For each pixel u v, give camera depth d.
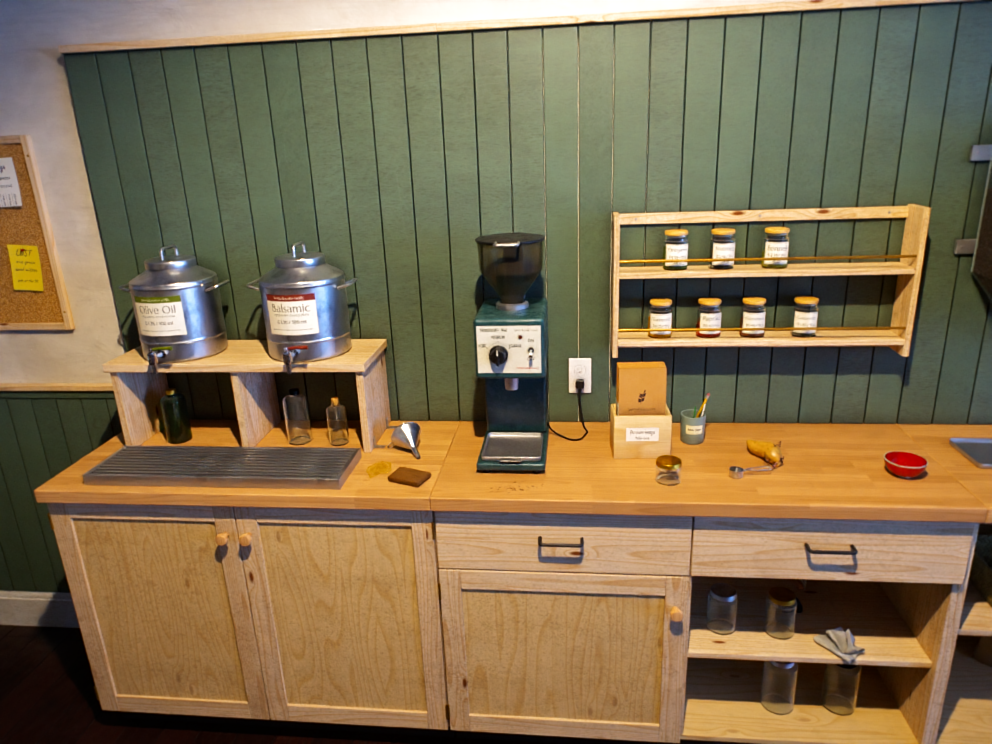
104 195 2.217
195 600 2.086
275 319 2.019
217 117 2.102
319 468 1.965
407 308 2.226
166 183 2.183
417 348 2.264
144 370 2.103
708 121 1.959
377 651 2.072
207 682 2.182
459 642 2.020
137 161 2.171
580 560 1.891
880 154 1.938
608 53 1.932
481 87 1.995
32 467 2.605
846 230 2.010
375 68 2.010
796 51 1.881
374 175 2.106
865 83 1.888
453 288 2.189
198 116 2.107
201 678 2.179
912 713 2.036
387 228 2.152
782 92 1.916
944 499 1.738
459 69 1.987
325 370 2.039
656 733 2.046
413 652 2.059
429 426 2.302
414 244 2.158
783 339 2.033
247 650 2.114
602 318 2.168
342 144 2.087
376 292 2.220
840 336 2.039
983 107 1.875
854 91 1.896
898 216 1.971
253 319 2.294
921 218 1.890
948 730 2.040
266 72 2.046
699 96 1.941
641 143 1.996
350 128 2.070
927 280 2.029
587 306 2.161
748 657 1.980
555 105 1.989
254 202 2.171
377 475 1.981
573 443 2.133
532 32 1.936
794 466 1.935
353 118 2.060
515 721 2.089
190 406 2.422
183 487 1.957
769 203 2.010
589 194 2.056
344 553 1.976
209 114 2.101
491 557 1.919
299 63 2.028
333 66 2.028
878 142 1.929
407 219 2.136
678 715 2.018
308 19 2.022
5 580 2.789
